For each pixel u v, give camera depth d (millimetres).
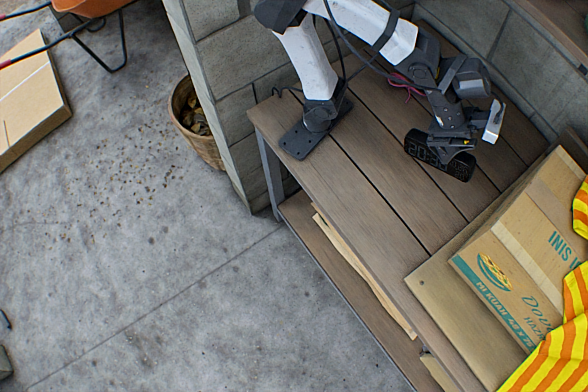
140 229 1638
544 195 601
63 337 1450
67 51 2103
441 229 826
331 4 553
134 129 1837
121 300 1518
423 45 592
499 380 679
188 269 1567
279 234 1615
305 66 716
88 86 1969
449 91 645
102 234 1633
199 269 1567
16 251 1605
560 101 805
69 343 1440
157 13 2170
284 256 1579
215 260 1580
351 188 869
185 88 1569
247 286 1536
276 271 1557
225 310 1501
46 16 2288
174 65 1985
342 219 843
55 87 1850
